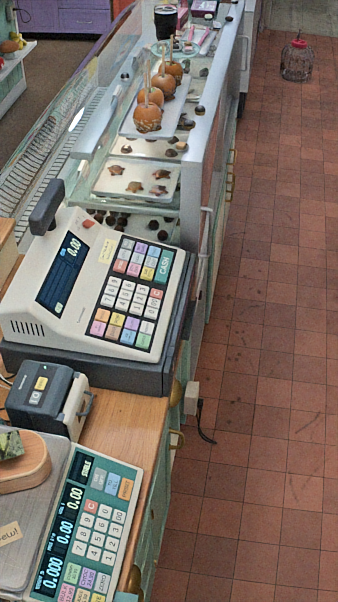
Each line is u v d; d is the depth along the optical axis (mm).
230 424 2400
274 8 6011
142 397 1385
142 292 1415
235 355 2652
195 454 2303
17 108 4294
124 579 1083
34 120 4152
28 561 994
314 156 3823
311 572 1959
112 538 1099
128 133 1498
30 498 1082
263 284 2969
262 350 2672
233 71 2655
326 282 2983
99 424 1332
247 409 2451
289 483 2210
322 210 3407
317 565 1977
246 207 3414
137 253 1499
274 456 2294
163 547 2033
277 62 4916
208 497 2173
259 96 4427
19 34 4100
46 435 1179
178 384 1569
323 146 3918
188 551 2023
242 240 3206
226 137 2514
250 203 3442
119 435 1313
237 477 2231
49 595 986
